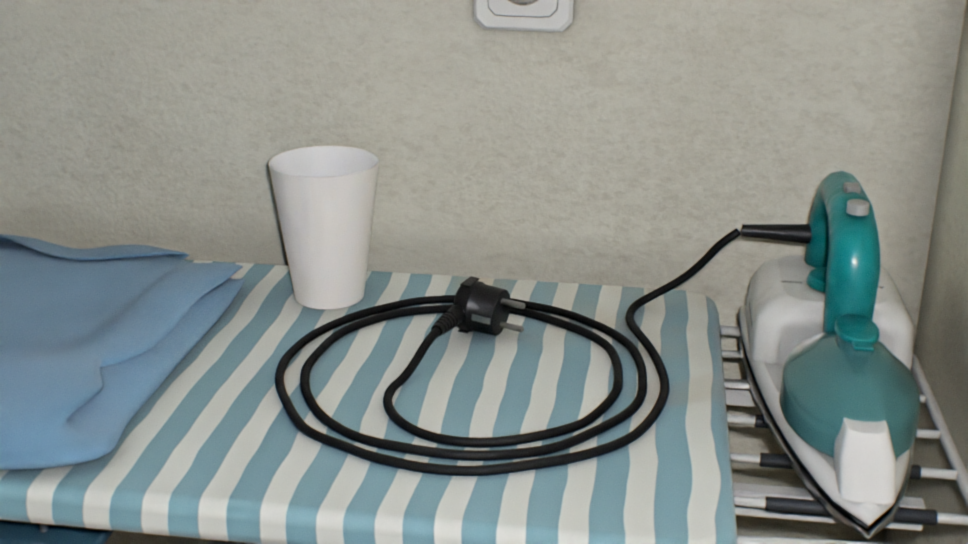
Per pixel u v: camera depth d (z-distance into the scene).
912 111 0.963
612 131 1.005
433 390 0.830
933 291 0.976
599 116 1.002
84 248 1.118
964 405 0.862
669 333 0.919
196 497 0.705
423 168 1.041
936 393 0.946
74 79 1.059
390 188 1.052
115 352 0.822
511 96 1.007
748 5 0.952
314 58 1.020
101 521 0.711
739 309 0.959
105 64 1.050
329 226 0.922
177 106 1.054
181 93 1.049
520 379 0.846
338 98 1.030
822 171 0.991
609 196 1.026
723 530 0.677
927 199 0.987
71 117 1.072
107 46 1.043
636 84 0.988
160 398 0.816
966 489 0.748
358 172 0.913
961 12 0.931
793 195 1.002
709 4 0.956
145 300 0.891
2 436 0.725
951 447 0.795
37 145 1.087
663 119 0.995
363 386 0.835
